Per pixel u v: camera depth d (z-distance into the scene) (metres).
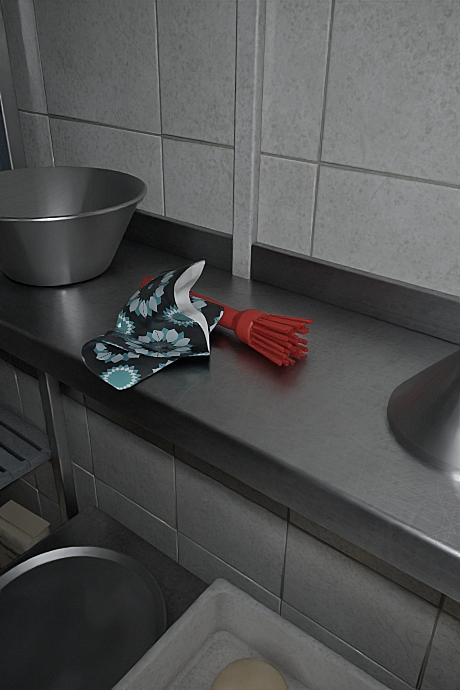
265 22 0.531
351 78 0.503
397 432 0.404
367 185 0.530
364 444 0.399
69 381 0.512
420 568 0.340
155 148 0.674
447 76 0.456
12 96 0.774
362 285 0.557
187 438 0.435
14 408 1.172
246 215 0.610
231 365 0.485
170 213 0.698
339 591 0.763
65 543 1.009
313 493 0.372
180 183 0.670
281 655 0.793
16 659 0.811
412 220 0.516
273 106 0.559
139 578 0.927
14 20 0.742
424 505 0.350
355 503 0.353
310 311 0.575
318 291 0.592
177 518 0.945
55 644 0.831
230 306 0.582
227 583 0.824
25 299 0.589
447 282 0.517
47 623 0.858
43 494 1.245
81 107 0.725
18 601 0.889
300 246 0.600
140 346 0.493
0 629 0.850
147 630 0.850
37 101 0.773
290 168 0.573
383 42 0.476
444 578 0.332
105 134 0.717
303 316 0.565
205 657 0.826
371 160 0.519
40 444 1.081
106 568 0.943
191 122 0.627
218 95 0.593
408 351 0.509
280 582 0.837
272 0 0.521
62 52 0.710
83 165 0.764
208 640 0.842
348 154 0.530
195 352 0.484
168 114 0.643
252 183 0.592
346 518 0.362
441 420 0.383
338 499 0.360
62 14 0.686
